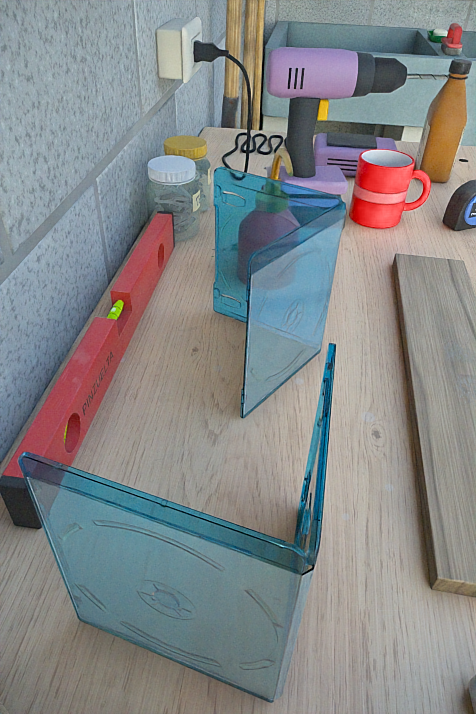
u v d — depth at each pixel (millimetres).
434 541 373
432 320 583
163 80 814
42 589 356
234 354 555
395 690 316
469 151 1081
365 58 651
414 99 1816
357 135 960
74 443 443
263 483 429
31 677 315
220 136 1106
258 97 1743
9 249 427
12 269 435
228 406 495
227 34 1115
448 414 471
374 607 354
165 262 685
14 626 337
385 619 348
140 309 591
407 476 439
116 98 625
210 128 1146
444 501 400
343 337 583
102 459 443
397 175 739
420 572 374
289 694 313
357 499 420
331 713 306
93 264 610
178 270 683
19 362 462
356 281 675
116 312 531
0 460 447
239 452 453
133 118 695
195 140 777
